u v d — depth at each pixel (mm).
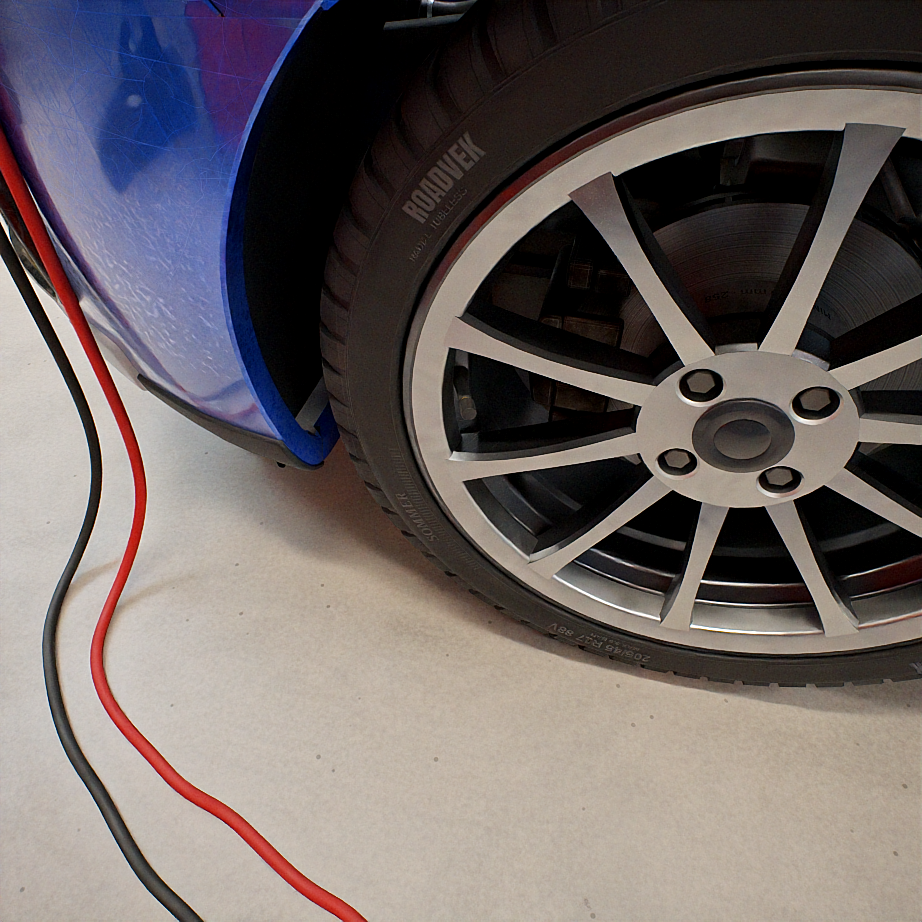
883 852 574
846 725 649
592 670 685
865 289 464
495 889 552
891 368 408
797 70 306
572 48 318
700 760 625
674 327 422
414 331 452
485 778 612
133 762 618
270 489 847
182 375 550
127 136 379
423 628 716
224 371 514
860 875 562
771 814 594
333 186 622
